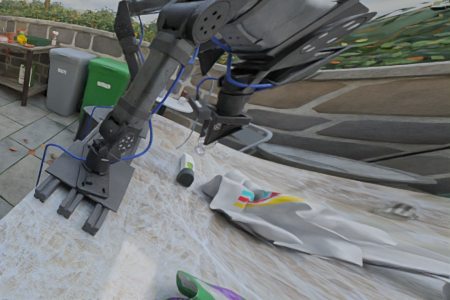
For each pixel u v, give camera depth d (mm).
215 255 322
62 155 512
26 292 277
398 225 448
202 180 475
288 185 530
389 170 1236
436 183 1138
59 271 308
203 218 399
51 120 2578
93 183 424
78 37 2496
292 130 1430
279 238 326
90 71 2095
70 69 2254
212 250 330
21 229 371
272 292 284
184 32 252
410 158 1288
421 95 1216
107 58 2195
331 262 344
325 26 275
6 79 3156
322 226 355
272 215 373
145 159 586
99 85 2107
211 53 453
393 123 1272
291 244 336
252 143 1313
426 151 1384
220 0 215
